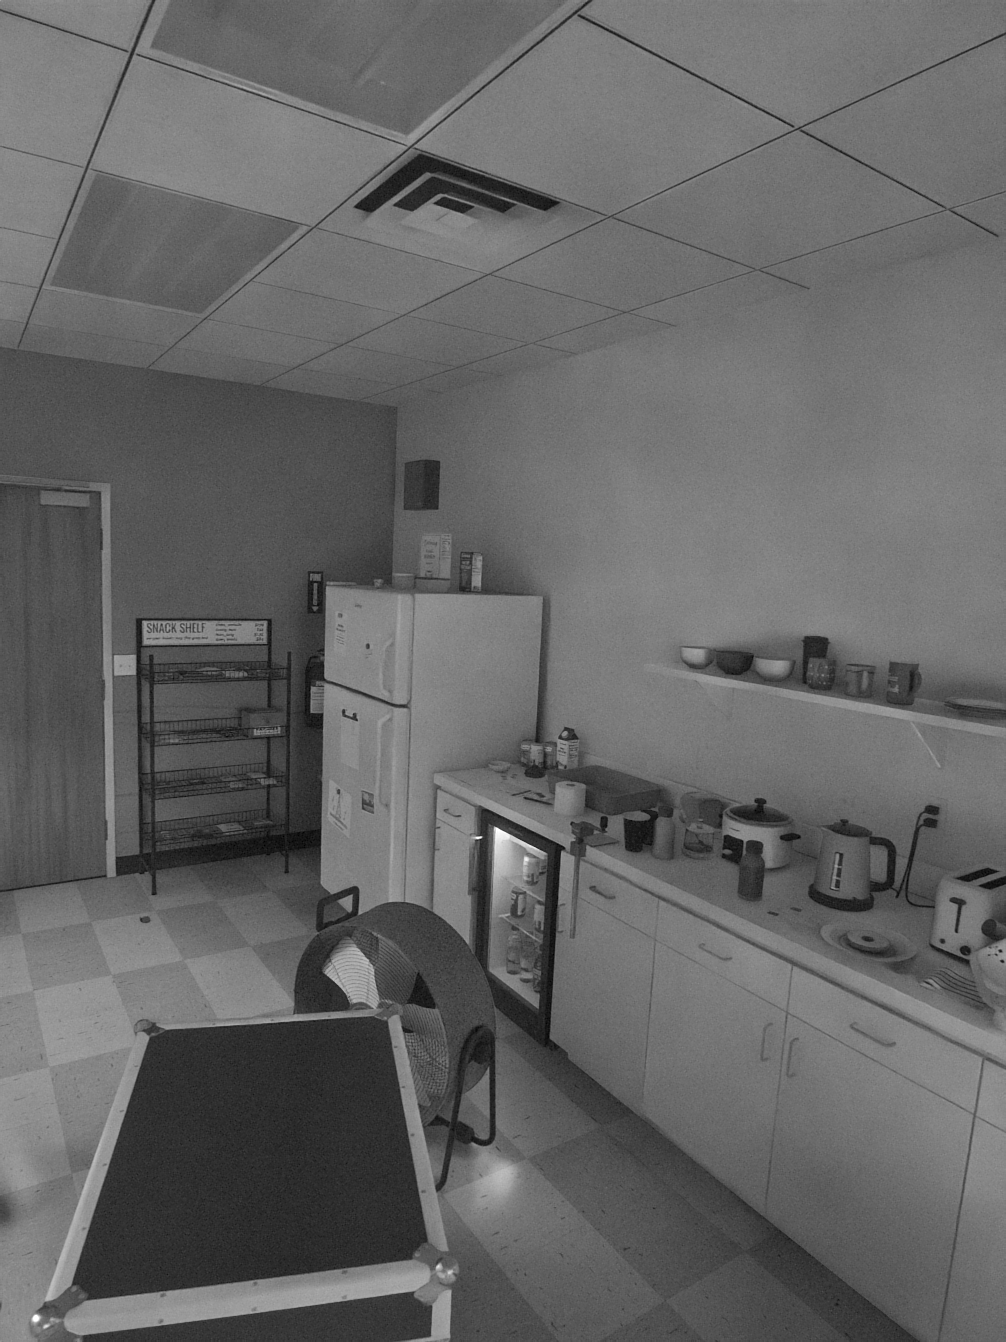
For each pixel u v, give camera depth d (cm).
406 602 357.8
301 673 515.5
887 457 255.9
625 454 354.0
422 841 378.7
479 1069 250.7
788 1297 212.0
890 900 245.6
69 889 448.0
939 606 244.1
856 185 199.9
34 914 415.1
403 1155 154.2
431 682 370.0
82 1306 118.6
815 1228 213.4
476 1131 271.7
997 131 171.5
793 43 147.2
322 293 304.1
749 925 226.5
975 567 235.0
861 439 262.9
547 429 398.4
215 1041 187.7
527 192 228.4
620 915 273.3
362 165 202.6
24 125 188.1
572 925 287.5
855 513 265.7
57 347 402.0
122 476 444.7
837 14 138.6
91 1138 258.4
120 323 355.0
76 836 456.4
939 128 172.0
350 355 395.8
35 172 212.2
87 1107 272.9
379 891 381.7
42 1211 228.0
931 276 241.9
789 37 145.6
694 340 319.4
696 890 247.3
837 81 157.9
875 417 258.7
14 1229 221.2
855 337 263.2
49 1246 216.4
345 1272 127.3
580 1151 264.4
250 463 481.0
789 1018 218.6
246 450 478.8
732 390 305.1
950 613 241.5
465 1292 209.8
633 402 348.7
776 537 291.5
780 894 246.9
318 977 278.7
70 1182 239.5
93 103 177.8
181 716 479.0
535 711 404.1
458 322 333.7
